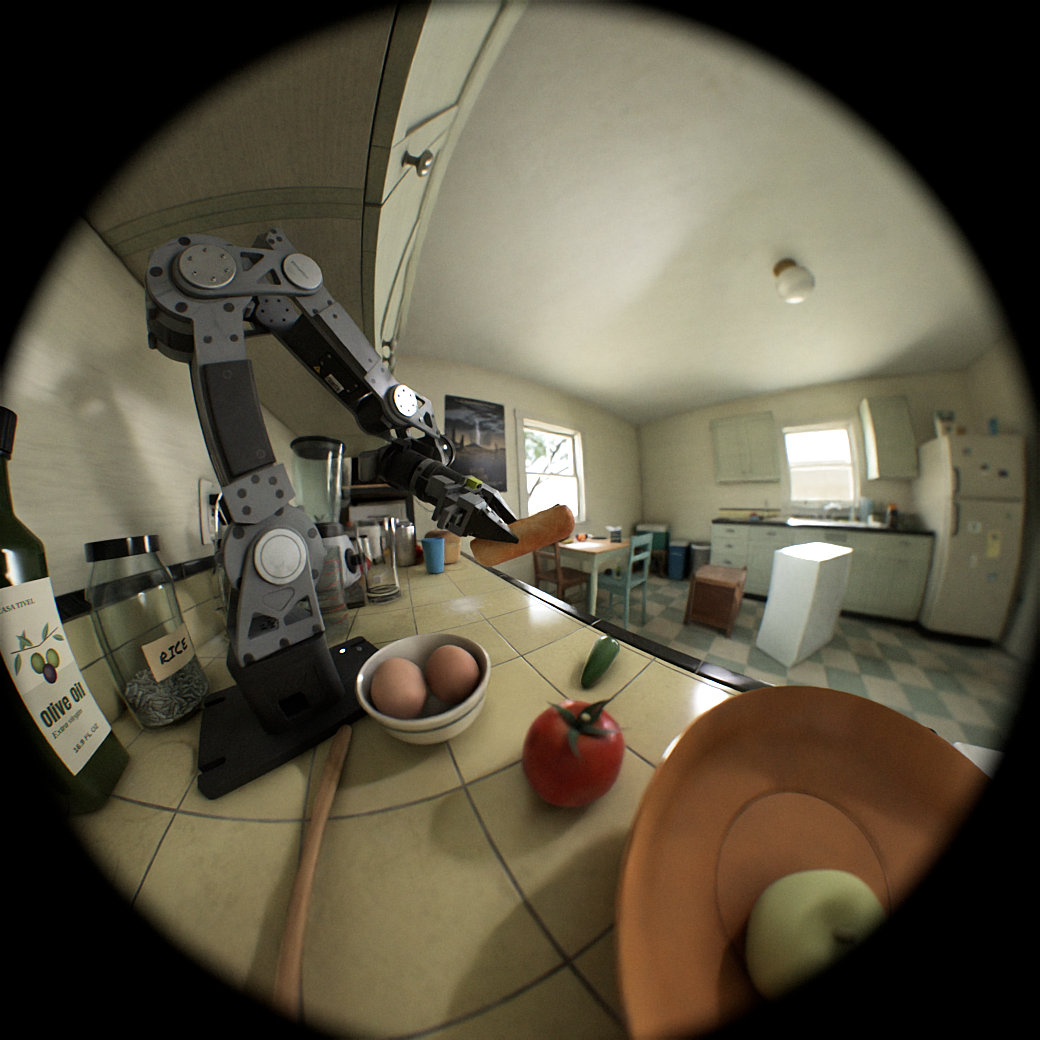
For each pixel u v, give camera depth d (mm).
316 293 89
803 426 1120
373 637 253
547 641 255
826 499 1036
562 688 172
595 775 62
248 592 81
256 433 84
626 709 135
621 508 3050
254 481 87
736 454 1806
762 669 753
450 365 1670
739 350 1011
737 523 1705
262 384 233
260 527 96
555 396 2308
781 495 1517
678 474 2777
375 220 71
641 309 969
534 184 267
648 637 1488
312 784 53
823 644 589
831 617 584
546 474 2349
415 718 129
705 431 2292
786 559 815
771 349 809
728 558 1823
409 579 534
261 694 71
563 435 2517
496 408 1940
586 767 64
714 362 1291
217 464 72
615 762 67
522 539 267
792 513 1411
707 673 144
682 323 984
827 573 576
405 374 1483
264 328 84
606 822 53
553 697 162
